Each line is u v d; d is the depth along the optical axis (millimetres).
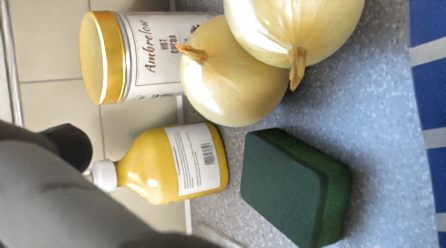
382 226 315
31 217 78
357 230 335
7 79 468
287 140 371
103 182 426
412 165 287
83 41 437
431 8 262
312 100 359
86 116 507
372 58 304
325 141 352
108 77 390
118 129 526
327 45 274
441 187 270
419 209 287
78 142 191
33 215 78
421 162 282
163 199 449
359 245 335
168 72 419
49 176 86
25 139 106
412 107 282
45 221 77
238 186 471
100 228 77
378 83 302
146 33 405
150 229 84
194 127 477
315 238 333
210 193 481
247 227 466
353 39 315
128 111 530
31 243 75
